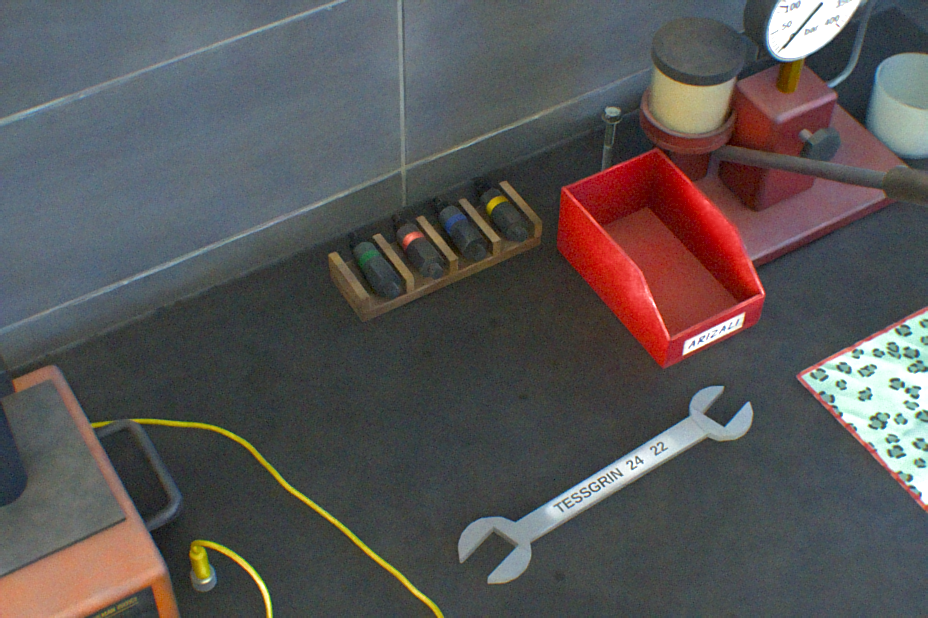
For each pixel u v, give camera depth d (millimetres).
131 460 1179
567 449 1191
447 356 1251
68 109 1117
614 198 1324
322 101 1252
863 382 1237
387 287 1263
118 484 1046
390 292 1261
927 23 1669
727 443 1196
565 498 1152
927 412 1217
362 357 1250
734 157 1300
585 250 1284
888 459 1186
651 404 1221
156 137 1182
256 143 1244
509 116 1394
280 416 1209
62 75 1094
